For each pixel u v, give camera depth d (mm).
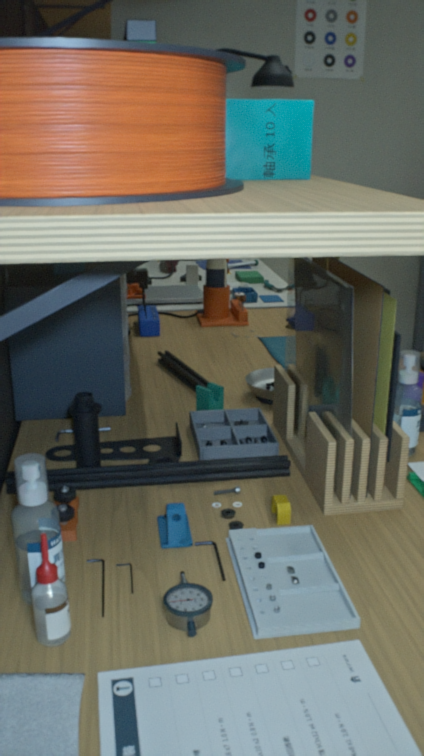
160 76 308
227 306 1503
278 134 448
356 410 781
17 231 263
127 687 514
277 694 508
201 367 1219
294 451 875
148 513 754
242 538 688
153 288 1748
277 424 958
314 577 642
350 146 3019
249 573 633
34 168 299
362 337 751
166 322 1502
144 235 271
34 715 487
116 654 549
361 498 751
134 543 699
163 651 553
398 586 634
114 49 287
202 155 340
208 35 2787
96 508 763
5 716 485
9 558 672
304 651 552
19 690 509
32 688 511
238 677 525
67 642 561
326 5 2812
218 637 569
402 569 658
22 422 986
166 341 1367
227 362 1246
